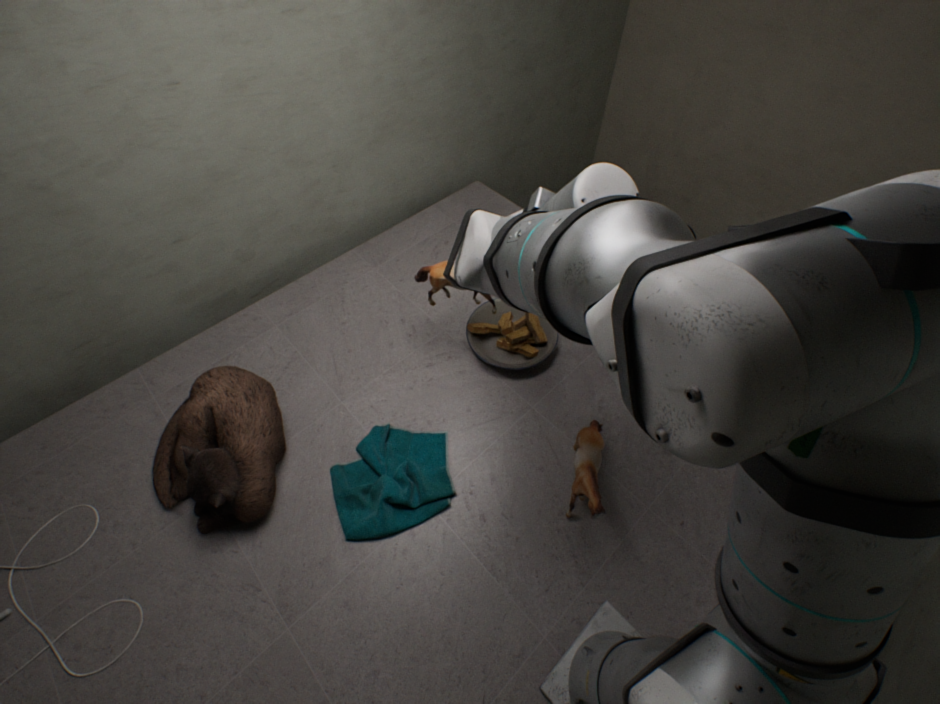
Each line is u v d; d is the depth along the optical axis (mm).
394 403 1018
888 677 1034
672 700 369
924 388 202
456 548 833
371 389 1040
